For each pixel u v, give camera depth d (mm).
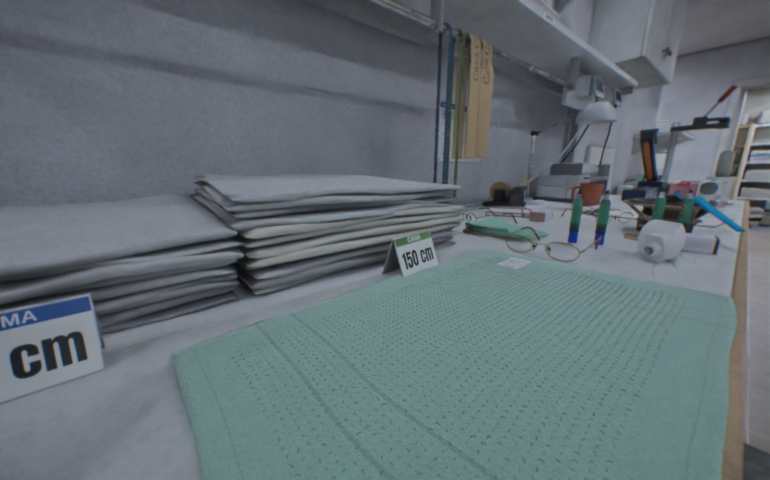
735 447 161
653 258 481
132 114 563
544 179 1401
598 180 1586
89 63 516
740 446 162
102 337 252
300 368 223
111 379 218
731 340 252
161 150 600
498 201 1211
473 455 154
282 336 265
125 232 307
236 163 692
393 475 144
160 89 582
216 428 170
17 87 472
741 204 1238
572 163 1490
